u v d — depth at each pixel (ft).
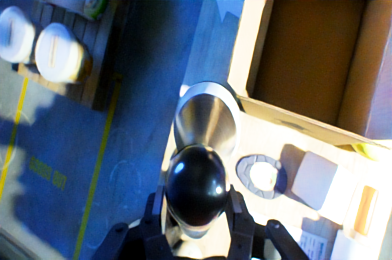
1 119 7.355
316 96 2.268
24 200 6.947
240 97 1.325
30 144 6.985
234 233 0.477
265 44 2.422
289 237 0.494
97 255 0.454
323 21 2.281
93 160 6.355
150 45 6.046
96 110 6.085
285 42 2.369
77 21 6.133
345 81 2.206
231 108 1.026
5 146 7.255
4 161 7.237
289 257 0.451
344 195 2.019
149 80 6.007
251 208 2.397
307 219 2.251
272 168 2.326
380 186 2.103
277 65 2.381
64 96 6.724
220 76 2.550
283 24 2.381
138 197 5.936
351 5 2.221
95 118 6.401
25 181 6.971
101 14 5.844
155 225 0.523
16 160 7.106
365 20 2.042
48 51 5.299
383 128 1.297
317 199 1.989
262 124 2.406
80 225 6.371
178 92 5.774
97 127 6.370
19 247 6.709
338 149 2.208
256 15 1.599
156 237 0.467
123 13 6.143
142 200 5.902
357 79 1.877
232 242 0.457
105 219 6.167
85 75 5.794
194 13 5.757
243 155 2.444
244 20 1.379
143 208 5.884
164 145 5.809
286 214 2.304
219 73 2.555
